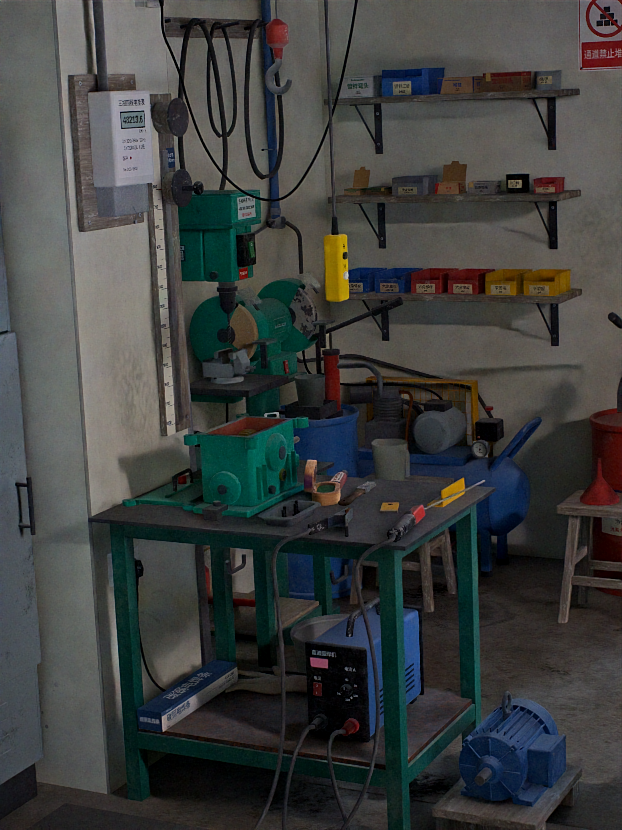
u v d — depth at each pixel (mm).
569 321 5804
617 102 5583
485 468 5749
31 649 4023
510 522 5753
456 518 3959
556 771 3794
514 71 5554
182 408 4300
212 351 5029
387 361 6148
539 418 5747
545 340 5857
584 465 5881
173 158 4217
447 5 5784
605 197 5663
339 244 3728
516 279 5649
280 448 3966
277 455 3959
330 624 4659
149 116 3981
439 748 3932
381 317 6115
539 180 5642
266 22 5440
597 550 5585
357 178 5973
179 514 3942
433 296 5752
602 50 5570
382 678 3706
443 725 3972
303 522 3820
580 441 5870
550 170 5732
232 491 3903
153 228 4153
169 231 4202
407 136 5943
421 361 6086
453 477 5773
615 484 5450
